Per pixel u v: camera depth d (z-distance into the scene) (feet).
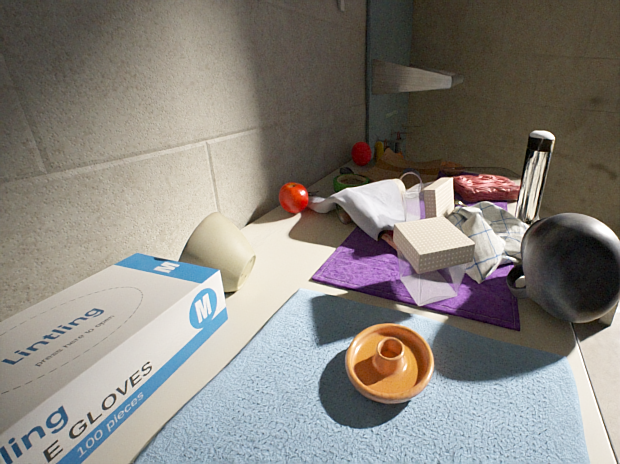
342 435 0.945
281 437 0.929
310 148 2.800
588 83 5.089
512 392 1.112
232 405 1.003
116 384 0.918
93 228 1.285
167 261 1.287
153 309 1.047
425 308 1.495
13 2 1.017
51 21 1.104
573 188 5.661
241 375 1.095
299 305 1.427
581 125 5.307
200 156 1.712
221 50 1.758
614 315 5.980
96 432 0.886
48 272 1.175
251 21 1.943
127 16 1.311
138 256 1.304
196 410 0.977
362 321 1.368
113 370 0.906
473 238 1.722
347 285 1.586
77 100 1.191
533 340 1.356
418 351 1.201
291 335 1.273
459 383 1.130
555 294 1.327
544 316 1.497
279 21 2.189
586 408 1.092
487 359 1.230
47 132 1.126
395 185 2.414
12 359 0.861
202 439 0.911
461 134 5.881
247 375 1.098
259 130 2.135
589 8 4.786
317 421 0.977
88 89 1.217
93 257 1.298
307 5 2.479
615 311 5.950
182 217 1.654
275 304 1.448
